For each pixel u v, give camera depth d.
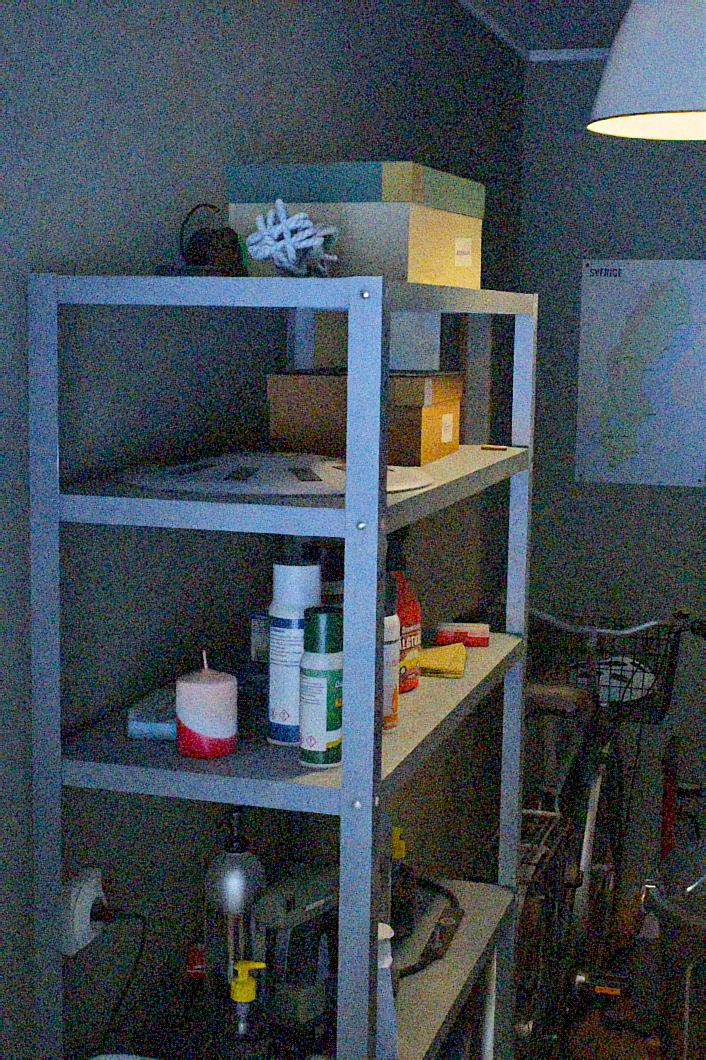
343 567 2.010
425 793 3.720
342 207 2.066
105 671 2.000
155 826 2.181
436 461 2.224
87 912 1.916
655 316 4.377
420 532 3.538
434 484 1.913
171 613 2.195
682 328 4.360
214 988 2.049
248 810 2.543
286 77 2.529
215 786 1.733
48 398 1.732
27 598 1.792
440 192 2.148
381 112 3.059
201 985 2.170
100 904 1.951
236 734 1.822
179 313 2.166
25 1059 1.848
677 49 1.991
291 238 1.729
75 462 1.889
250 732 1.911
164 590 2.167
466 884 2.599
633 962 4.394
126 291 1.693
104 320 1.944
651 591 4.472
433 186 2.116
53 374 1.727
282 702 1.847
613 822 3.979
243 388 2.418
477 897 2.541
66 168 1.827
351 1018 1.718
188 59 2.149
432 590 3.678
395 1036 1.976
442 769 3.880
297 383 2.160
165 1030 1.927
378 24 3.008
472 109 3.808
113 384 1.978
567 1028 3.380
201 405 2.260
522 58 4.329
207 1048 1.943
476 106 3.847
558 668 3.299
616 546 4.485
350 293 1.621
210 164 2.243
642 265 4.370
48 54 1.771
